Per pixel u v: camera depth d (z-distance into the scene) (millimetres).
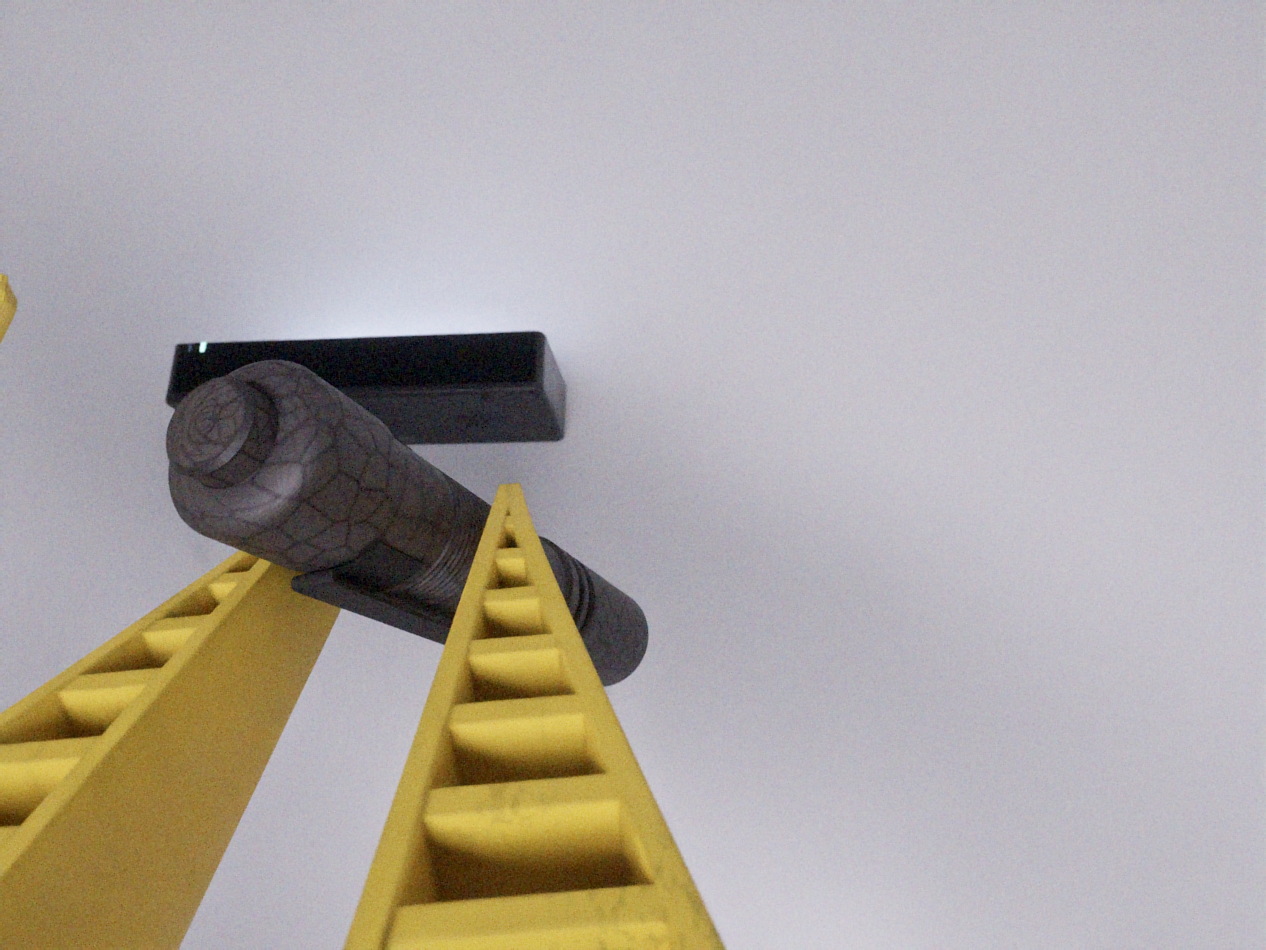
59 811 79
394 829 73
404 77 563
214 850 105
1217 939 374
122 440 500
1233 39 512
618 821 76
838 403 465
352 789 427
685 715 423
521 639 102
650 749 420
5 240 553
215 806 106
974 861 392
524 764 90
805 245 497
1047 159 499
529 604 113
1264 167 484
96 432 503
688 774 415
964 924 384
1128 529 431
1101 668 412
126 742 90
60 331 527
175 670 102
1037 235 485
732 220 506
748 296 490
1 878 72
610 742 82
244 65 579
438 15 576
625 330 491
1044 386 457
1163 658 411
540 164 531
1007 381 460
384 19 579
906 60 529
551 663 101
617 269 504
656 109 536
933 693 416
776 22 548
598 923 63
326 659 449
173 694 99
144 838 91
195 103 573
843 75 530
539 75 553
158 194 552
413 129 549
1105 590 423
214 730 108
